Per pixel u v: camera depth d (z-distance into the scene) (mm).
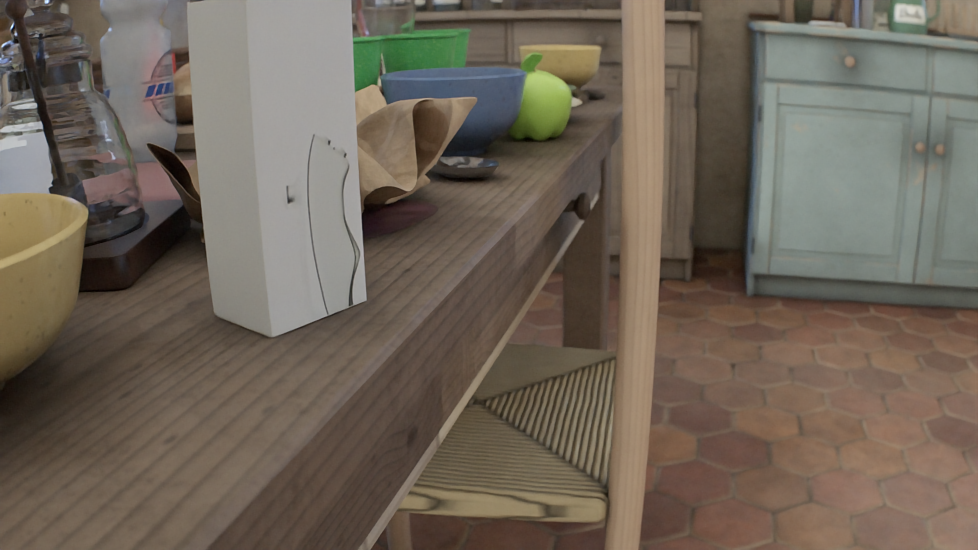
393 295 367
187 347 311
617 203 2686
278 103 302
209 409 260
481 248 436
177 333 326
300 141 314
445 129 487
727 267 2854
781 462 1583
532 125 770
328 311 342
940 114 2176
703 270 2828
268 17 290
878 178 2299
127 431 244
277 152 306
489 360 682
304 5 302
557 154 710
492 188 579
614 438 723
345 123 332
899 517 1343
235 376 285
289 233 318
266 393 272
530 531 1416
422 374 348
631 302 674
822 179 2357
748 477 1541
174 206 478
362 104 571
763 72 2335
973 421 1658
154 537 190
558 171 639
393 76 734
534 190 570
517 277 746
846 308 2413
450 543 1387
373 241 454
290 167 313
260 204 304
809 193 2382
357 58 705
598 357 1049
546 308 2526
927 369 1955
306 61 309
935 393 1810
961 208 2237
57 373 285
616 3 2900
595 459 806
